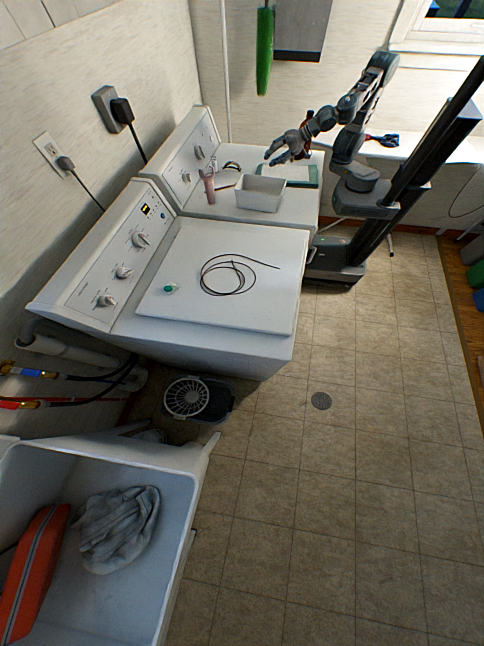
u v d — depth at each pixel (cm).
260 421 139.4
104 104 74.5
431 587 105.8
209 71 133.5
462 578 107.2
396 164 165.6
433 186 176.4
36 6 29.3
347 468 128.0
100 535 66.4
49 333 76.9
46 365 78.4
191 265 81.8
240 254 84.5
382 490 123.2
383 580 106.8
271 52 118.2
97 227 70.6
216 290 76.6
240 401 145.0
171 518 75.2
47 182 65.8
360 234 152.9
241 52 124.2
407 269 198.1
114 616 64.9
